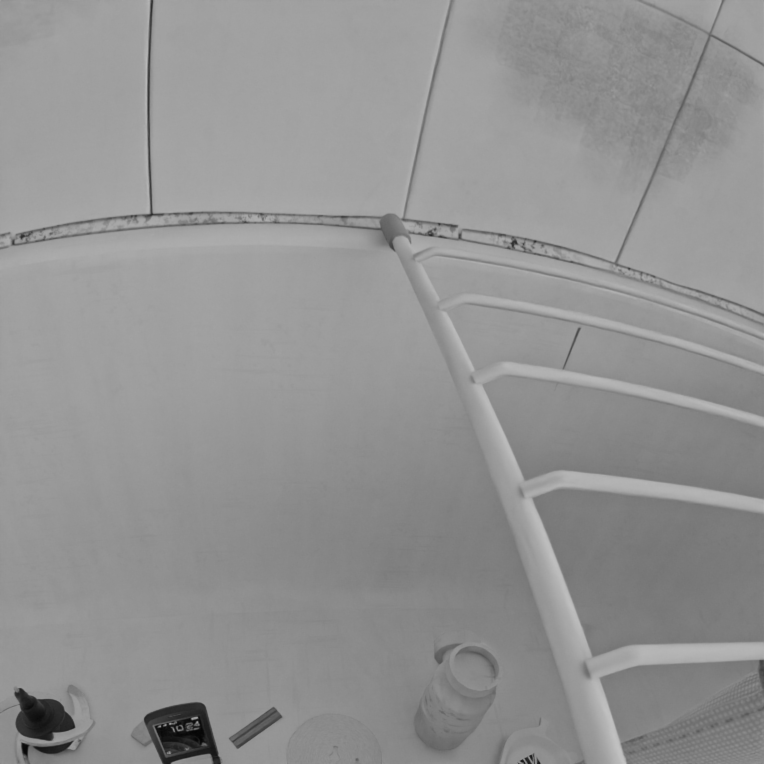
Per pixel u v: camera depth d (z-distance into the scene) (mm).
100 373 403
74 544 561
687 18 190
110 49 198
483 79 264
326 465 540
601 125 295
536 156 324
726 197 341
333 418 493
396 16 214
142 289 349
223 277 356
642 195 352
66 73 204
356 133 301
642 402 503
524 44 235
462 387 245
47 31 167
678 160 315
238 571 642
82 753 551
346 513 601
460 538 658
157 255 328
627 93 265
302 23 213
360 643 667
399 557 669
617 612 746
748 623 649
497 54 244
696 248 395
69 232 320
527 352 452
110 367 401
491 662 526
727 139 288
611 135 302
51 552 562
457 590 714
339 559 656
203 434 482
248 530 597
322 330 412
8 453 444
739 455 544
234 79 246
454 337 263
